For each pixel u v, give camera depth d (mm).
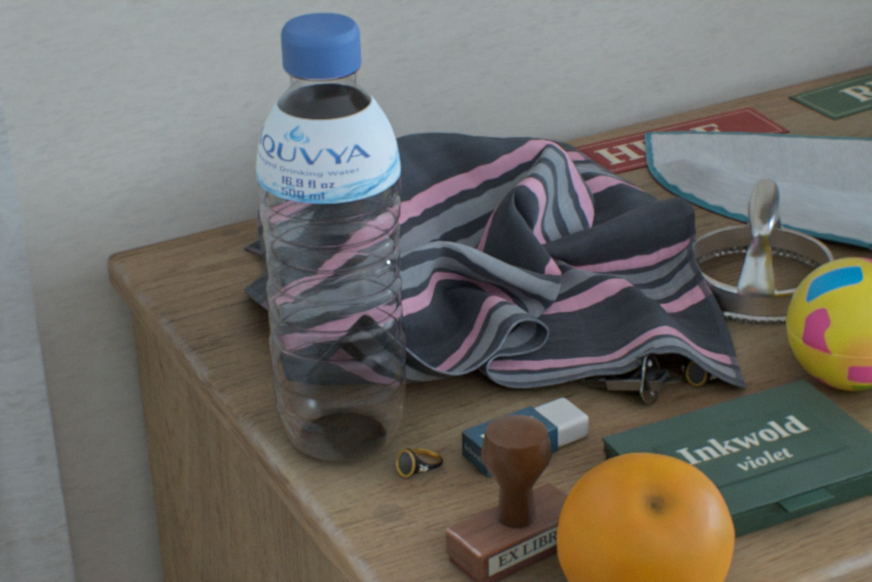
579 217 1009
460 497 814
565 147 1115
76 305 1066
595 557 702
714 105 1197
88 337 1080
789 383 861
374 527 795
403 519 800
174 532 1096
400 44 1096
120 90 1021
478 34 1120
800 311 864
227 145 1069
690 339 912
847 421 831
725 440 819
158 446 1079
